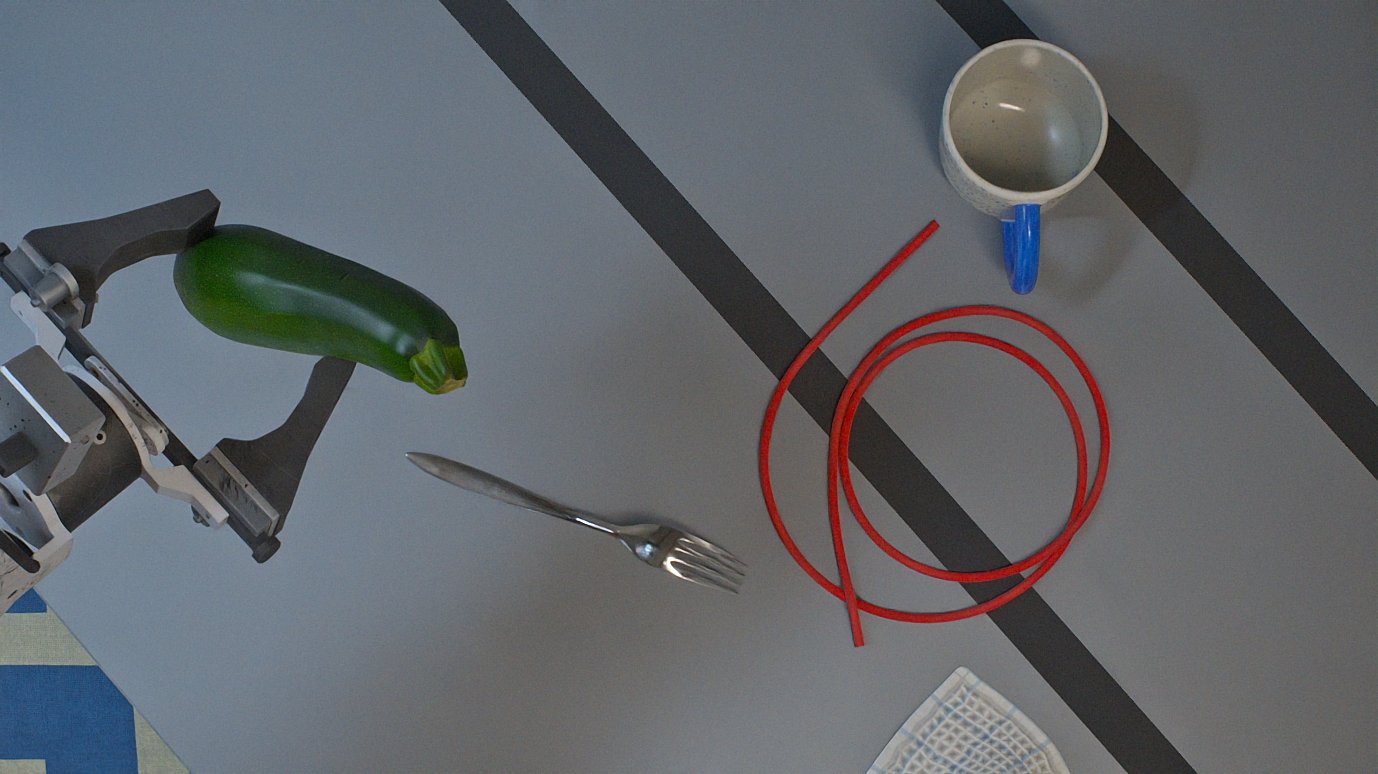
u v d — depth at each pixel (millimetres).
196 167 1626
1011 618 1590
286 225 1621
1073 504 1599
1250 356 1610
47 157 1627
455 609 1591
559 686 1585
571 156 1627
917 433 1604
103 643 1588
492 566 1594
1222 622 1589
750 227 1621
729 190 1624
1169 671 1586
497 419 1606
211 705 1584
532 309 1614
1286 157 1626
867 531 1592
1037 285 1616
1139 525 1597
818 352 1611
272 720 1582
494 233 1620
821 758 1579
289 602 1591
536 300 1615
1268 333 1612
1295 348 1611
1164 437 1604
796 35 1636
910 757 1576
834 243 1619
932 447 1603
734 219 1621
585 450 1603
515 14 1638
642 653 1587
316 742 1581
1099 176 1625
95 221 1260
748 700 1584
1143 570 1593
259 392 1608
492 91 1632
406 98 1631
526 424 1605
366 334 1198
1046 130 1621
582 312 1614
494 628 1589
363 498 1600
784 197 1623
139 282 1617
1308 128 1629
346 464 1602
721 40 1636
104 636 1589
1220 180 1624
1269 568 1594
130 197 1624
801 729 1582
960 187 1578
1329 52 1635
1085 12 1638
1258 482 1600
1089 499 1593
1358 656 1587
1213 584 1592
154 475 1231
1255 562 1594
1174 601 1591
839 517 1598
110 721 2282
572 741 1581
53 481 1163
